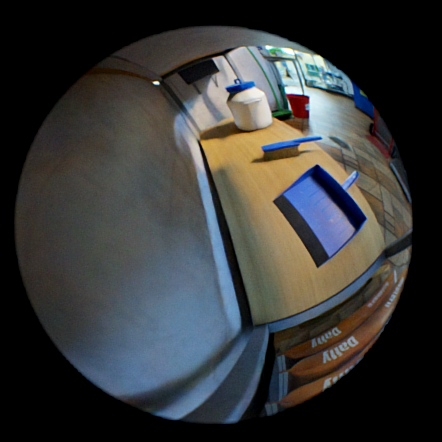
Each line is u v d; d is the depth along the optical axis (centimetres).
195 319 14.7
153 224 15.9
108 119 10.1
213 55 24.0
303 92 58.0
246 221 38.0
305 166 34.9
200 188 42.9
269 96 72.5
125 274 9.3
